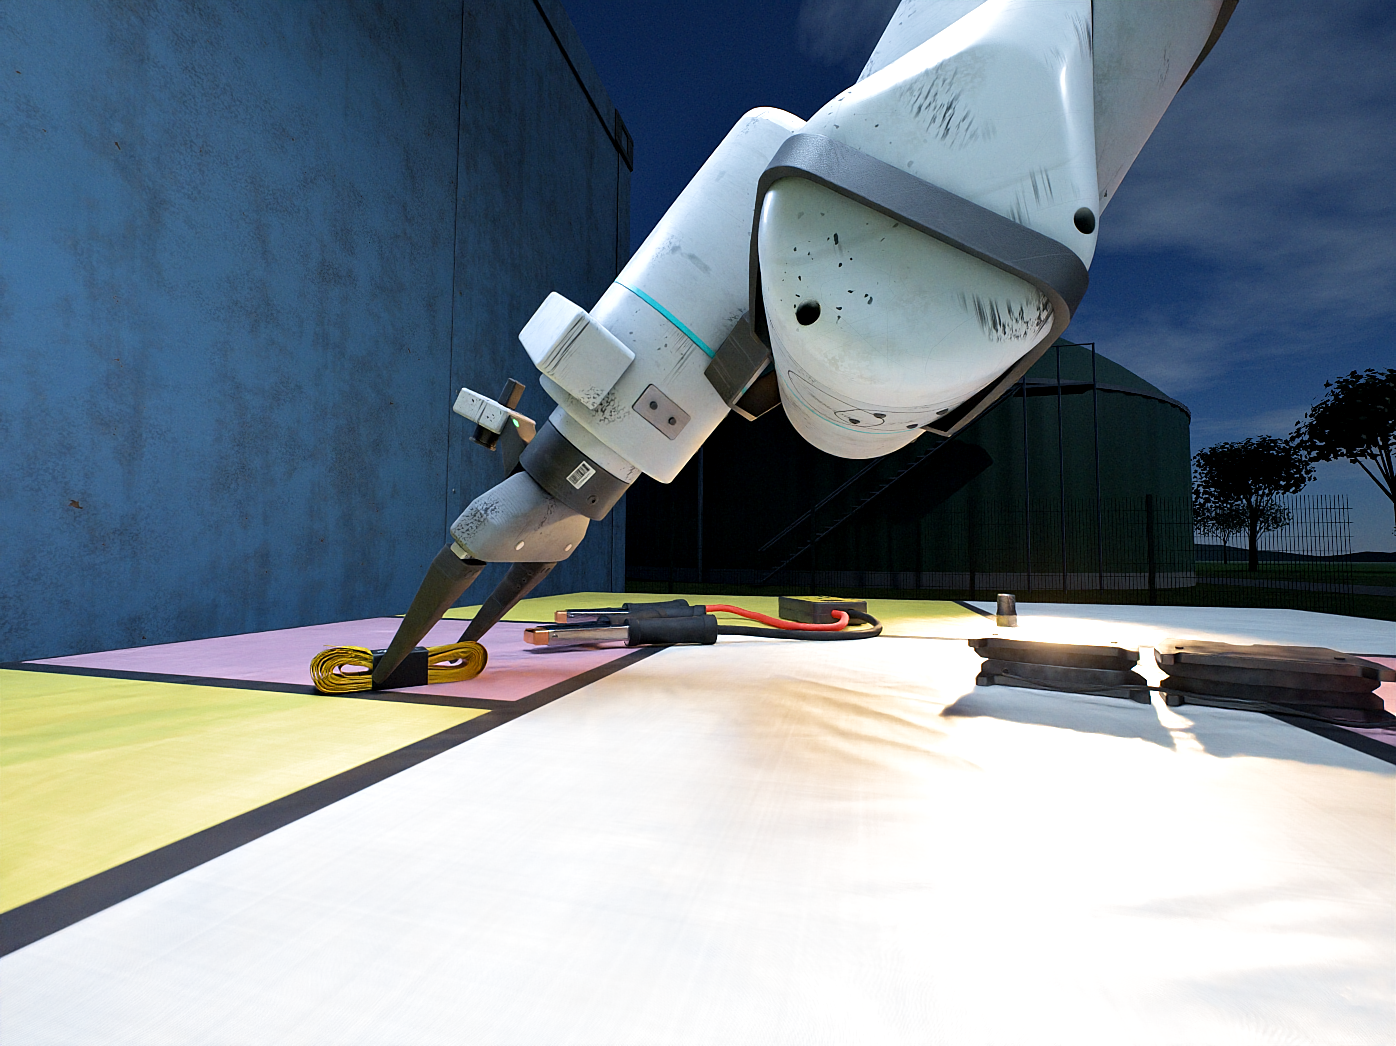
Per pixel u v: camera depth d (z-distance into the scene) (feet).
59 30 2.030
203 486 2.476
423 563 3.772
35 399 1.962
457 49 4.146
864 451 1.079
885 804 0.640
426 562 3.799
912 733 0.899
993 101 0.549
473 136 4.320
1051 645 1.202
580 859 0.520
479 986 0.366
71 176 2.058
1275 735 0.902
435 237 3.907
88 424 2.100
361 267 3.301
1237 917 0.442
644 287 1.009
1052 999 0.358
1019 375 0.647
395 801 0.639
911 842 0.555
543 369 0.940
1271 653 1.064
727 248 0.977
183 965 0.383
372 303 3.377
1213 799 0.659
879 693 1.163
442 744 0.832
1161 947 0.407
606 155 6.780
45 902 0.450
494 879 0.487
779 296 0.599
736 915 0.440
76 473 2.066
